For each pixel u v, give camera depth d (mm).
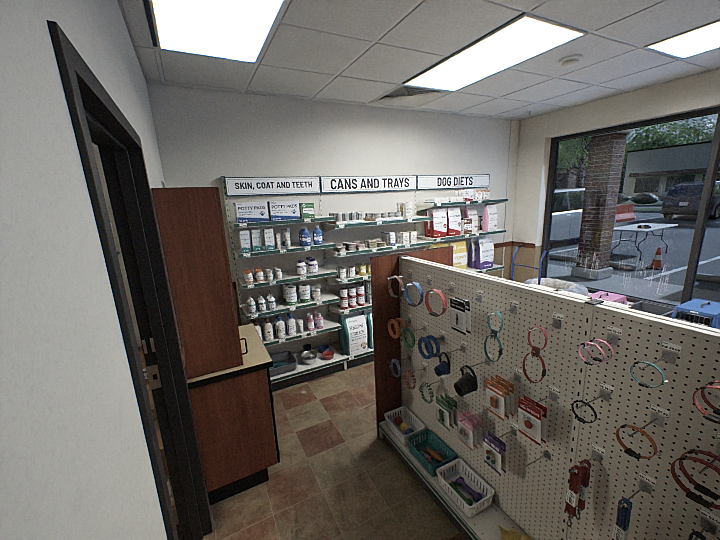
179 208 1654
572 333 1257
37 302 338
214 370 1883
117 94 1078
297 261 3399
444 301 1716
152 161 1951
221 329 1859
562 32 2051
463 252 4053
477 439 1661
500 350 1419
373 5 1670
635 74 2917
